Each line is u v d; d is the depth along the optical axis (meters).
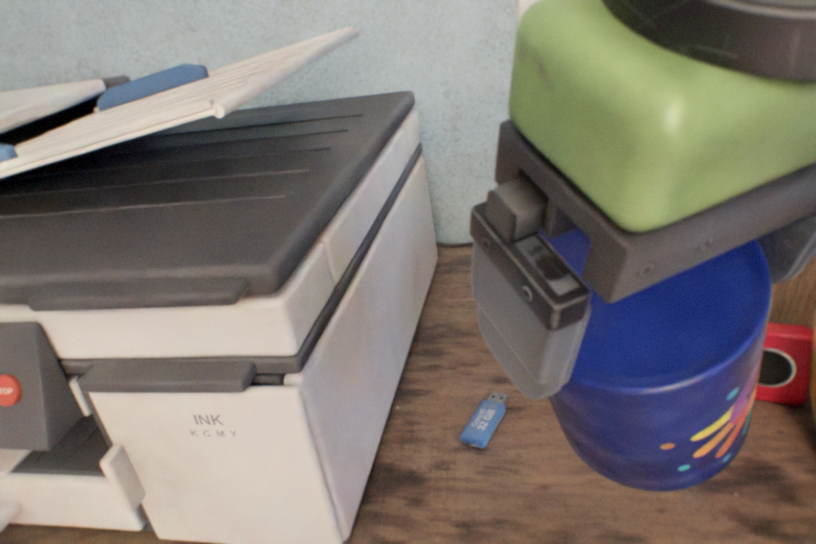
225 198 0.370
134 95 0.565
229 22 0.667
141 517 0.385
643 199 0.126
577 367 0.200
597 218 0.142
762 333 0.190
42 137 0.493
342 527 0.353
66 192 0.436
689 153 0.118
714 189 0.131
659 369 0.191
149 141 0.543
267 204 0.349
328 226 0.355
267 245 0.297
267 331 0.293
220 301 0.269
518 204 0.160
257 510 0.345
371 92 0.673
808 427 0.397
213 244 0.308
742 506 0.353
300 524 0.344
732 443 0.241
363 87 0.672
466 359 0.514
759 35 0.111
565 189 0.148
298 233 0.308
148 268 0.294
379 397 0.427
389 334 0.458
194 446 0.330
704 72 0.117
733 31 0.112
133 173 0.454
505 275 0.170
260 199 0.359
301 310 0.304
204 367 0.306
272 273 0.278
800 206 0.160
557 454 0.408
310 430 0.312
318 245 0.335
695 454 0.230
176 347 0.309
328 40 0.503
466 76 0.646
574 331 0.166
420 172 0.587
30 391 0.317
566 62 0.130
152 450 0.338
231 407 0.311
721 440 0.229
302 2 0.642
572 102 0.132
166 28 0.683
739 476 0.371
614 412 0.204
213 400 0.311
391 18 0.633
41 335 0.317
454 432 0.440
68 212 0.390
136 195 0.403
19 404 0.320
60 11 0.698
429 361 0.519
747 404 0.224
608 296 0.148
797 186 0.151
